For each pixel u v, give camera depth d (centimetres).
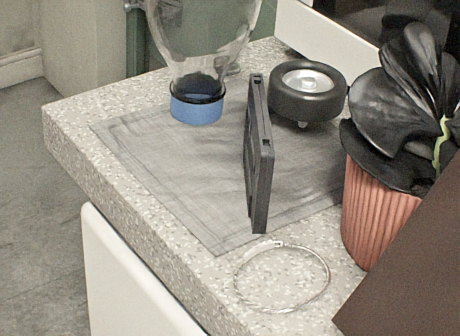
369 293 41.3
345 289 47.1
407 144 46.0
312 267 48.5
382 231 45.4
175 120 60.5
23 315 160.6
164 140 58.2
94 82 207.6
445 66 46.1
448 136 45.3
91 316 69.0
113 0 194.9
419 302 39.1
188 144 58.0
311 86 58.1
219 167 56.0
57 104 61.6
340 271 48.3
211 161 56.5
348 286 47.3
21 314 160.8
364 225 46.6
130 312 60.0
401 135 44.3
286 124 61.0
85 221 61.8
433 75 45.1
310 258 49.2
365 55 60.8
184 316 53.2
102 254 60.9
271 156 46.7
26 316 160.5
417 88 46.2
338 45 63.1
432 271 38.9
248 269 48.0
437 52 45.3
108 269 60.9
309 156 57.8
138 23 196.8
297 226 51.6
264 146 47.5
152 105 62.3
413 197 42.6
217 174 55.3
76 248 178.5
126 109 61.6
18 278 169.3
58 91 232.5
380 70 45.7
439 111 44.9
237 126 60.3
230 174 55.4
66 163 60.4
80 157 57.4
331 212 52.9
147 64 205.0
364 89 45.1
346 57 62.8
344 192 49.3
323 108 56.5
